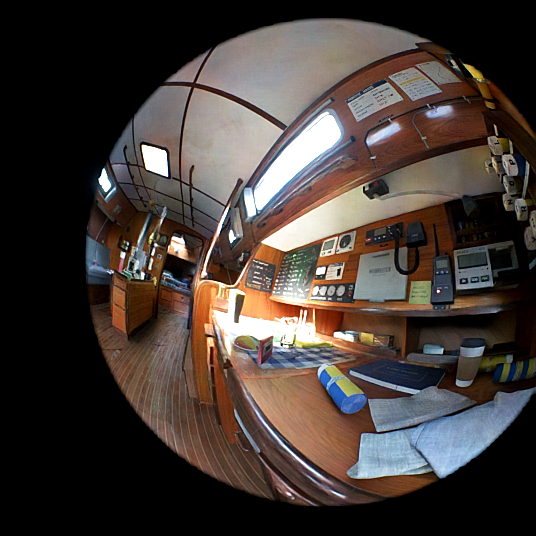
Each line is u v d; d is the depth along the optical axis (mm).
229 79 264
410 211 602
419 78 177
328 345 617
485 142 172
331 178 569
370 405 180
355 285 627
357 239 769
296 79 358
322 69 300
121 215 804
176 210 1677
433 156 318
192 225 2041
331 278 780
